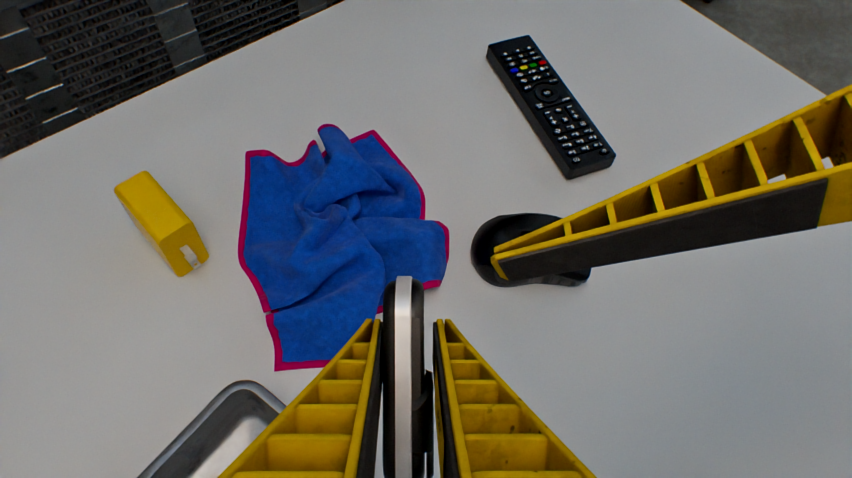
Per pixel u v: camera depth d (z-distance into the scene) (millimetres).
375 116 623
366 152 593
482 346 494
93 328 488
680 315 517
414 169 588
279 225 544
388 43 682
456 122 623
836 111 154
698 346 503
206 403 460
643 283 532
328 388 128
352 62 663
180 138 596
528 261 171
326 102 630
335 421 116
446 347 149
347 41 681
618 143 618
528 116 620
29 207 546
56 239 529
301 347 480
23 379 463
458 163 595
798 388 487
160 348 481
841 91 149
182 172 574
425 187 577
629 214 170
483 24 706
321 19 698
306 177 573
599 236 161
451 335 165
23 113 712
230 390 426
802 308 526
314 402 126
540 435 105
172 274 516
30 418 448
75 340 482
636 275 536
